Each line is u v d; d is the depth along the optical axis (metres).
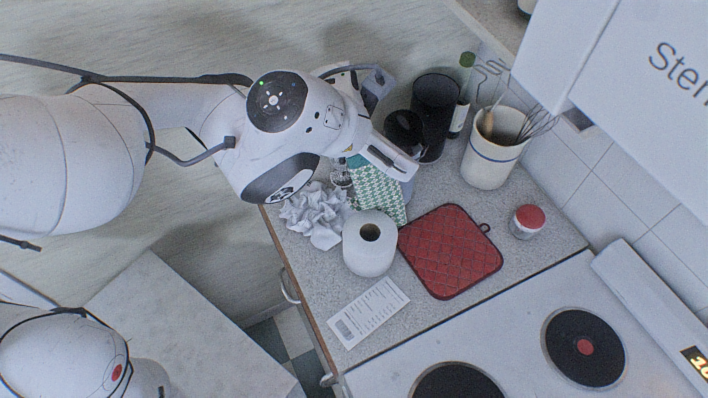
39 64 0.472
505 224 0.986
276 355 1.708
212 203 1.070
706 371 0.751
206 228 1.138
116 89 0.401
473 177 1.016
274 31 0.776
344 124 0.533
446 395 0.787
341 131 0.532
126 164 0.354
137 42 0.683
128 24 0.656
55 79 0.670
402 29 0.908
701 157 0.196
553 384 0.802
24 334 0.517
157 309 0.930
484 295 0.896
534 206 0.939
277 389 0.842
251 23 0.744
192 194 1.012
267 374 0.857
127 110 0.388
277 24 0.768
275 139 0.467
